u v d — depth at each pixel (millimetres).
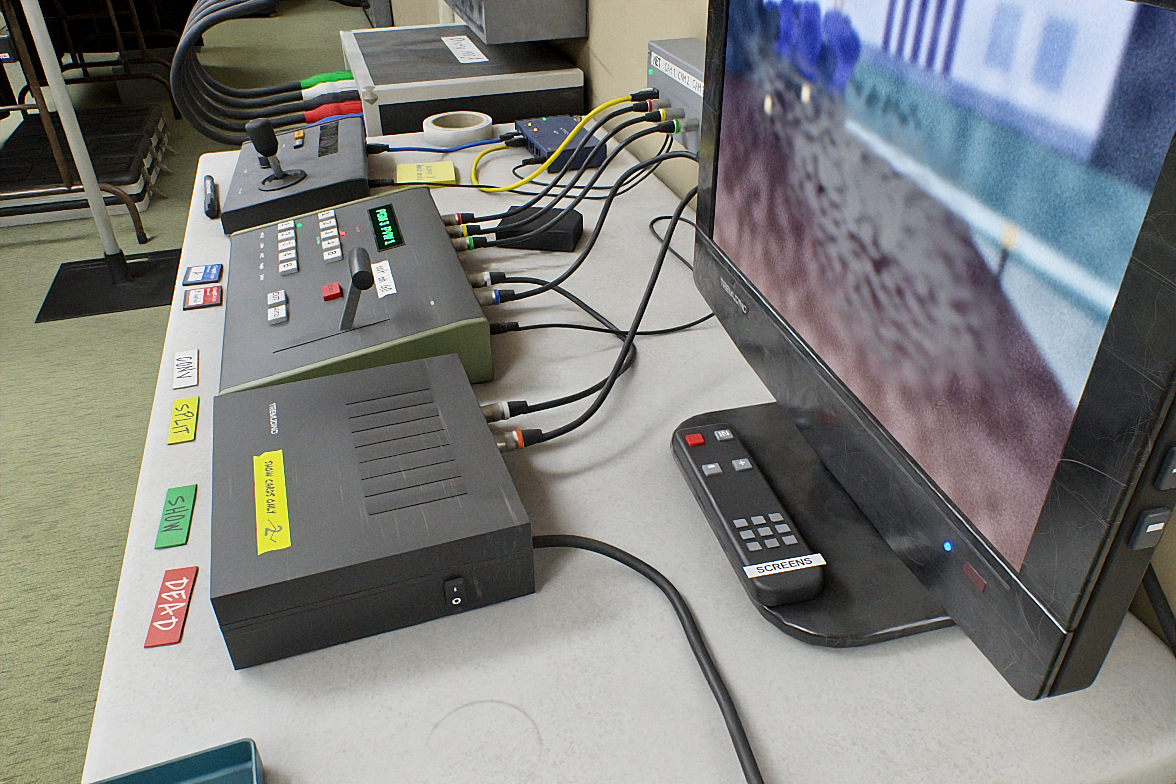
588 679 503
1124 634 526
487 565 530
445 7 2787
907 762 457
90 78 3854
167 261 2736
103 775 457
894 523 487
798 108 533
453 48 1590
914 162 427
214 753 446
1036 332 362
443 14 2796
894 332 466
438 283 794
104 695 500
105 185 2743
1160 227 292
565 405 736
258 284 851
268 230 958
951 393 424
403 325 742
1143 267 301
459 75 1427
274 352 738
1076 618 361
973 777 450
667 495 638
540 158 1203
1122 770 458
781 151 564
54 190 2705
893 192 445
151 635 532
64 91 2315
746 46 592
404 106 1383
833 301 526
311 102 1553
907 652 517
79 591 1578
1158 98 290
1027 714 480
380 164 1250
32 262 2754
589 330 842
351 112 1500
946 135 400
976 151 382
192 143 3740
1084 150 324
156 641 528
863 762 458
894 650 518
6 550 1669
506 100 1425
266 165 1125
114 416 2039
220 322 865
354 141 1158
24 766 1287
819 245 533
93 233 2941
